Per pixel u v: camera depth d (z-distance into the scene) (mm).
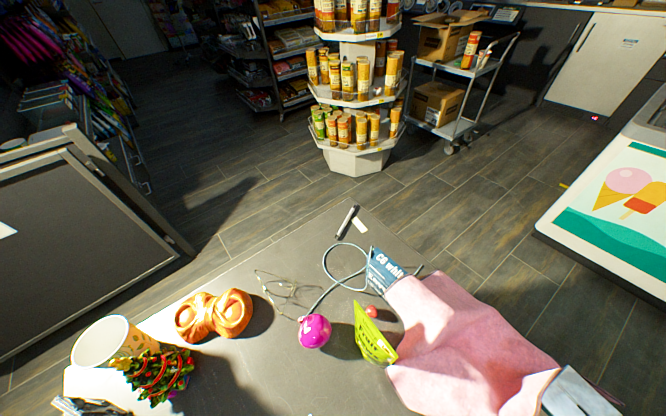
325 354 448
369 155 2047
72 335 1384
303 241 625
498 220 1782
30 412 1152
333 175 2237
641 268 1260
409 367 367
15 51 1525
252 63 2732
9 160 913
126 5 4925
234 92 3731
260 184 2205
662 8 2001
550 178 2056
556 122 2654
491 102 3054
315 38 2599
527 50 2695
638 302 1343
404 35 3749
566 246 1525
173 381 388
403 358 390
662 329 1248
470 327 456
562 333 1259
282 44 2452
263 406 401
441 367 356
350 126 1851
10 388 1223
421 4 3271
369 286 533
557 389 311
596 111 2505
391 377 373
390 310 495
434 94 2195
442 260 1583
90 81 1992
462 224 1774
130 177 1618
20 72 1699
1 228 948
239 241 1777
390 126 1909
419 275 544
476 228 1743
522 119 2735
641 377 1120
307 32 2575
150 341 445
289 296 527
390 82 1603
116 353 374
